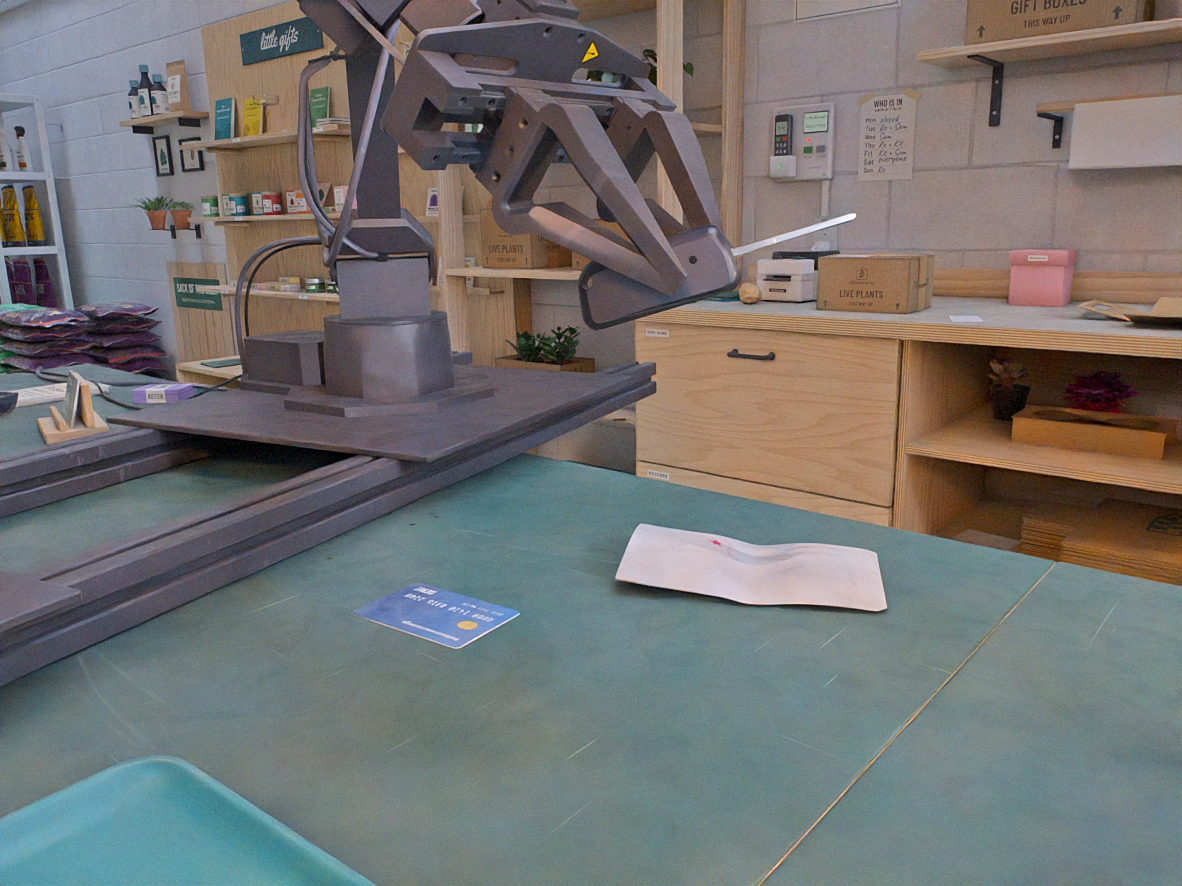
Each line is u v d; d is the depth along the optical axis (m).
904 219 2.411
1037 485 2.315
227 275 4.672
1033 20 1.962
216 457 0.903
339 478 0.672
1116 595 0.540
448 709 0.431
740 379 2.141
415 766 0.387
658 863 0.326
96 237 5.572
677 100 2.395
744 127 2.655
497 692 0.446
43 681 0.466
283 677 0.465
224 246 4.636
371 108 0.626
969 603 0.533
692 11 2.690
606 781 0.374
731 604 0.539
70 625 0.492
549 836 0.341
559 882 0.318
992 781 0.368
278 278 4.338
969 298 2.286
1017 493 2.351
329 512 0.668
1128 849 0.328
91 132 5.339
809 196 2.569
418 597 0.557
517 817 0.353
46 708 0.440
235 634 0.515
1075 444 1.873
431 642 0.500
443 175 2.948
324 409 0.863
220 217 4.196
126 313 5.017
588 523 0.686
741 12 2.564
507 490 0.773
